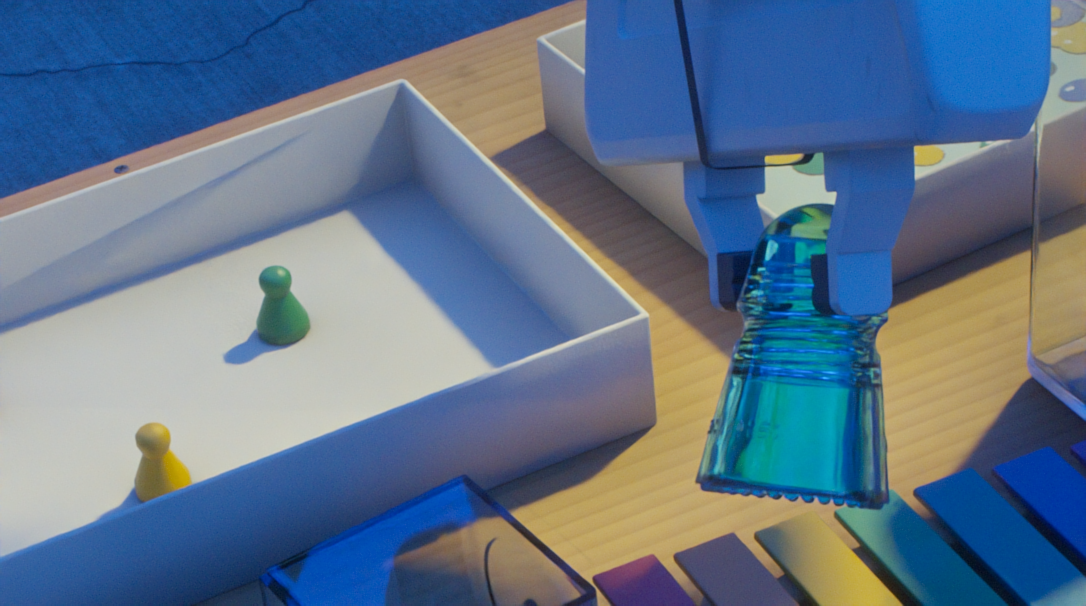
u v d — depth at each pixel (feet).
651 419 3.397
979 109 2.330
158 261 3.803
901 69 2.352
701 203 2.755
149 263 3.798
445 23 9.199
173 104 9.025
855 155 2.491
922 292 3.546
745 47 2.591
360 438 3.221
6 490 3.464
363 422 3.212
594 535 3.259
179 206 3.767
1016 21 2.340
